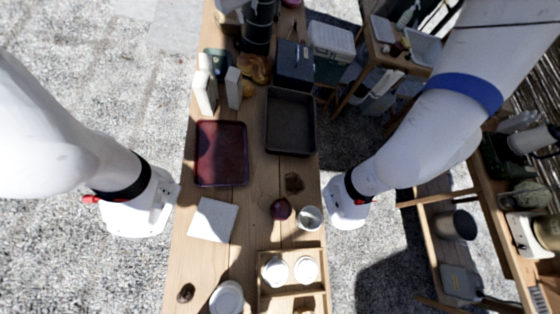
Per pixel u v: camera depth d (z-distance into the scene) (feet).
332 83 5.118
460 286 4.137
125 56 4.925
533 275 3.171
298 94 2.253
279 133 2.185
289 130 2.234
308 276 1.756
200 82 1.656
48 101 0.655
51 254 3.447
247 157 1.934
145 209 1.405
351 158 5.960
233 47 2.387
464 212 4.784
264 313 1.614
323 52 4.125
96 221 3.781
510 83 0.728
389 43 4.095
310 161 2.200
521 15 0.603
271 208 1.733
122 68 4.860
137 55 5.020
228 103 2.051
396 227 5.627
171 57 5.328
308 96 2.284
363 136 6.393
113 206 1.303
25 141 0.536
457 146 0.888
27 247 3.393
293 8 2.922
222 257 1.670
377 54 3.922
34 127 0.563
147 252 3.876
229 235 1.686
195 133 1.862
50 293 3.301
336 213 2.037
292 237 1.886
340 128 6.201
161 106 4.796
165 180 1.540
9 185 0.548
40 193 0.620
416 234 5.743
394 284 5.123
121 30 5.161
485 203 3.640
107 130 4.292
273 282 1.654
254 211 1.861
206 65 1.723
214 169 1.857
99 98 4.446
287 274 1.730
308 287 1.770
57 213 3.631
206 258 1.635
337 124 6.166
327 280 1.855
